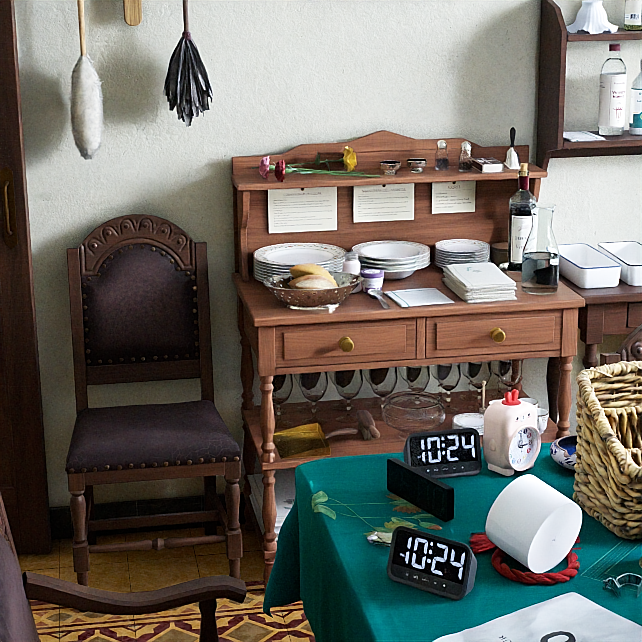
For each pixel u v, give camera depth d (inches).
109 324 158.05
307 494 105.78
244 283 157.82
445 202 164.03
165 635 145.54
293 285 146.22
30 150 155.81
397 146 161.55
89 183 157.94
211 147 159.25
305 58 158.39
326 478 108.19
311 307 147.23
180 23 154.93
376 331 147.61
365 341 147.70
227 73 157.31
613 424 99.25
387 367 149.15
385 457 111.82
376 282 151.82
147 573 159.24
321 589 99.55
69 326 161.98
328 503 103.59
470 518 101.26
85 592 96.51
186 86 152.05
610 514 98.41
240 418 168.70
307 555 106.14
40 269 159.60
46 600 95.39
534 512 90.81
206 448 147.65
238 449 148.23
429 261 160.22
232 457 148.22
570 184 168.00
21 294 154.99
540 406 175.24
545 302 149.39
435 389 172.13
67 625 147.80
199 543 150.76
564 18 162.37
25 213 152.49
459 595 89.03
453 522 100.62
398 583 91.56
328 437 156.69
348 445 154.28
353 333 147.22
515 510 91.47
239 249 160.43
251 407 165.59
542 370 173.96
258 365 146.63
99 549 148.96
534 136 165.59
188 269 159.42
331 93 159.98
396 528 91.81
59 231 158.81
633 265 157.08
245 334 162.97
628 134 163.77
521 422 108.08
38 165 156.41
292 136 160.53
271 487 150.81
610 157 167.96
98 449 146.19
